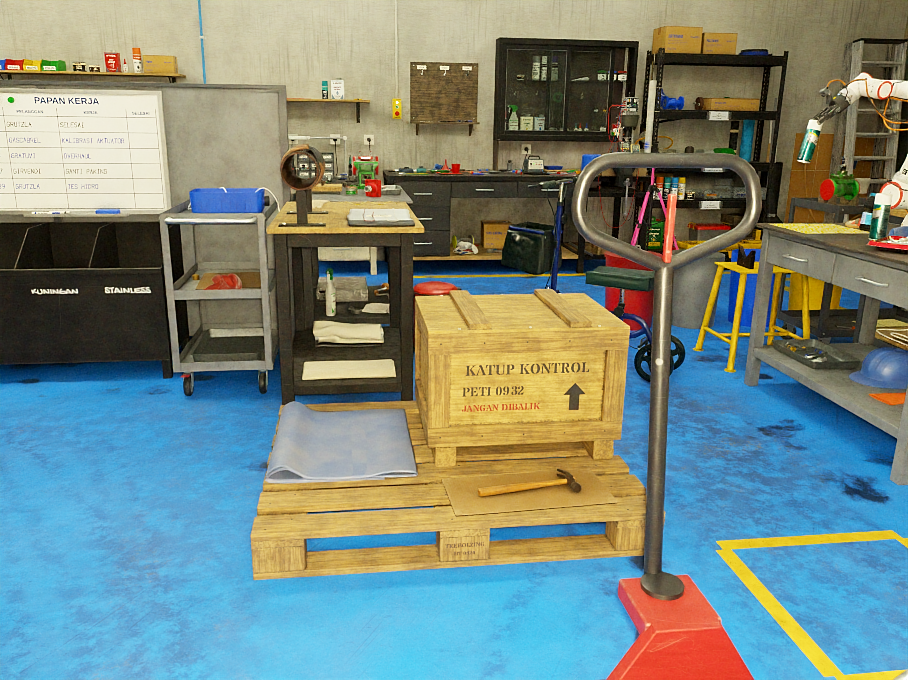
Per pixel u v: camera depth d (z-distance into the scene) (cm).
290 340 302.8
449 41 658.1
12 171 384.2
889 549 232.0
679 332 472.1
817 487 271.3
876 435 317.9
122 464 282.1
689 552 228.9
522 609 201.0
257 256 414.0
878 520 249.0
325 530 210.9
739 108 683.1
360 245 296.6
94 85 379.6
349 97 660.0
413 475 243.9
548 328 242.4
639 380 382.4
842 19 697.6
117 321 365.1
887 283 277.1
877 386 315.9
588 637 190.4
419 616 197.6
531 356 246.4
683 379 384.8
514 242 399.6
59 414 328.8
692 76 693.9
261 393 354.9
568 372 249.6
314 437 270.7
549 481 236.1
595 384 252.1
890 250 281.9
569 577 215.5
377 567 216.0
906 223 330.5
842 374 332.3
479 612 199.6
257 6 630.9
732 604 204.3
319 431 276.7
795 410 344.7
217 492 261.9
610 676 131.9
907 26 704.8
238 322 422.5
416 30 652.2
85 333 364.7
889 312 468.2
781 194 736.4
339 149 670.8
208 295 338.3
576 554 223.6
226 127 393.9
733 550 230.3
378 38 649.9
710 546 232.3
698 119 705.5
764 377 389.5
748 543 234.2
